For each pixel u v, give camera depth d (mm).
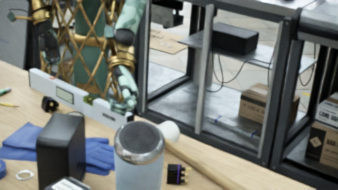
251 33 2647
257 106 2601
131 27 1138
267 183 1078
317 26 1910
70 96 1330
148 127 774
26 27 2974
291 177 2264
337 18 1875
